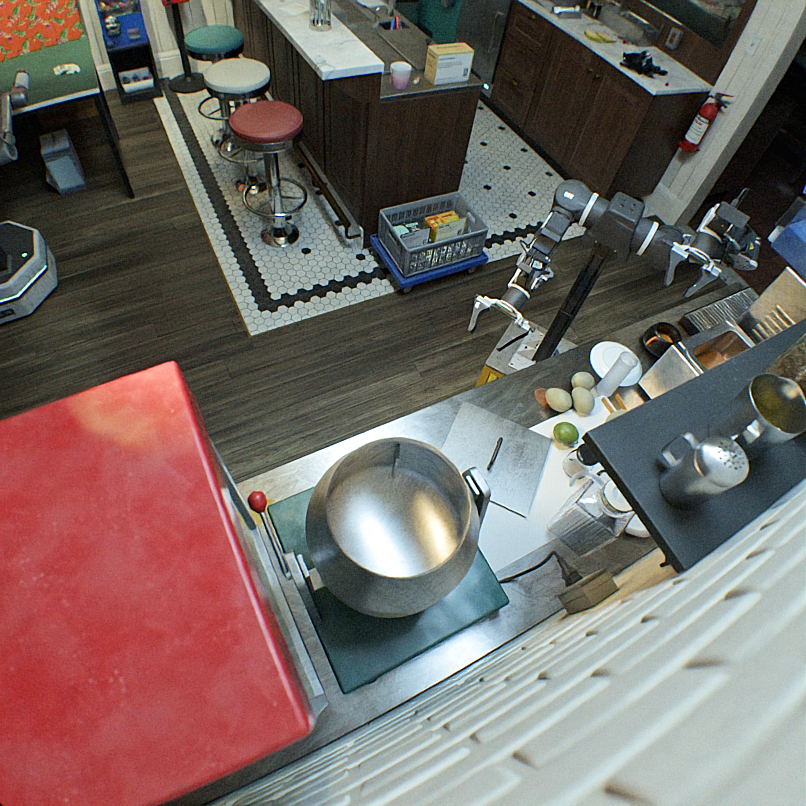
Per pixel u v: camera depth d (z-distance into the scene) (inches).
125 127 130.45
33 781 12.54
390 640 36.82
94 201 113.35
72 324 94.33
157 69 143.32
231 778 33.33
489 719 17.52
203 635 15.67
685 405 28.51
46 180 116.07
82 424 18.96
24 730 13.31
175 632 15.60
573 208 54.49
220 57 105.02
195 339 95.69
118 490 17.80
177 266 104.99
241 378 92.31
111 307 97.49
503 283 113.04
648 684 11.39
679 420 27.89
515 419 52.18
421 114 90.93
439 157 101.81
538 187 134.27
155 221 111.56
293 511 41.12
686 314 62.19
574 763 9.08
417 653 36.58
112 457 18.42
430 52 84.98
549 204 130.76
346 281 107.95
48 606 15.40
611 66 106.77
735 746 6.26
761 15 88.21
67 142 106.29
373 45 94.17
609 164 119.35
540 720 13.45
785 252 46.83
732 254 47.13
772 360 31.39
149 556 16.75
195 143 128.88
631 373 56.40
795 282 46.61
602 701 12.01
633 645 15.83
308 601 32.70
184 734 14.09
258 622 16.11
